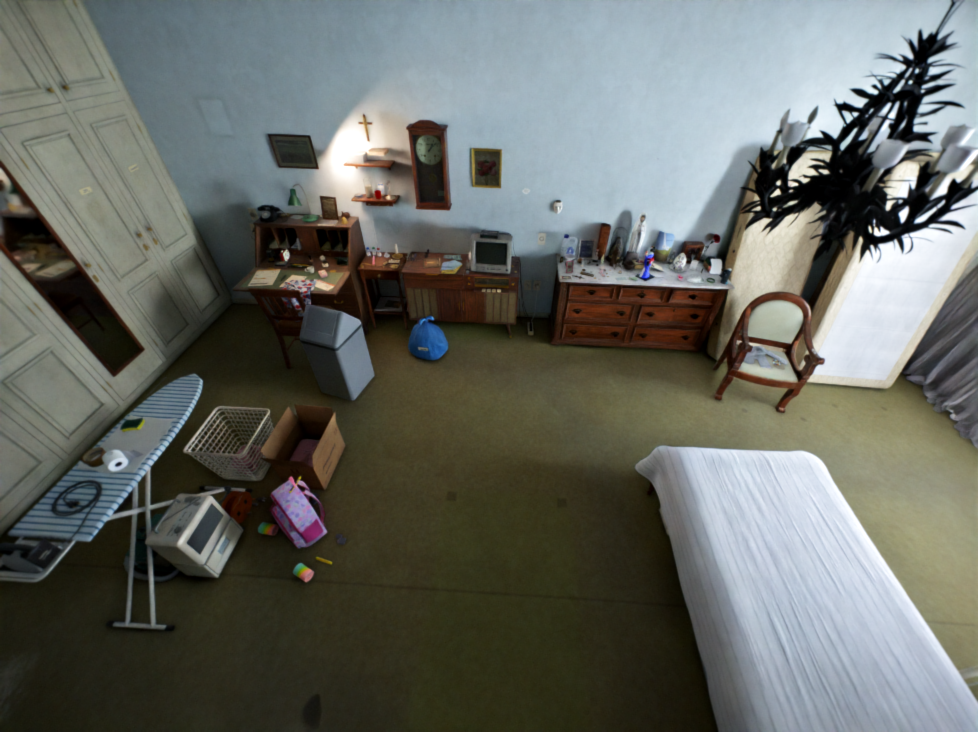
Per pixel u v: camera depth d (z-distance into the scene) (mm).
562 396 3604
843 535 2118
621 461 3093
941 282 3205
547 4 2742
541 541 2615
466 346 4111
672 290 3615
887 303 3329
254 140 3434
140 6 2871
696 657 2159
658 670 2113
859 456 3171
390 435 3239
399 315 4502
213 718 1938
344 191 3687
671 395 3639
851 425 3411
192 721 1929
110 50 3058
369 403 3496
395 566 2481
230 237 4069
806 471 2409
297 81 3126
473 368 3862
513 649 2171
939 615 2334
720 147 3272
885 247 3128
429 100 3163
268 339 4136
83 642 2157
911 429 3391
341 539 2587
